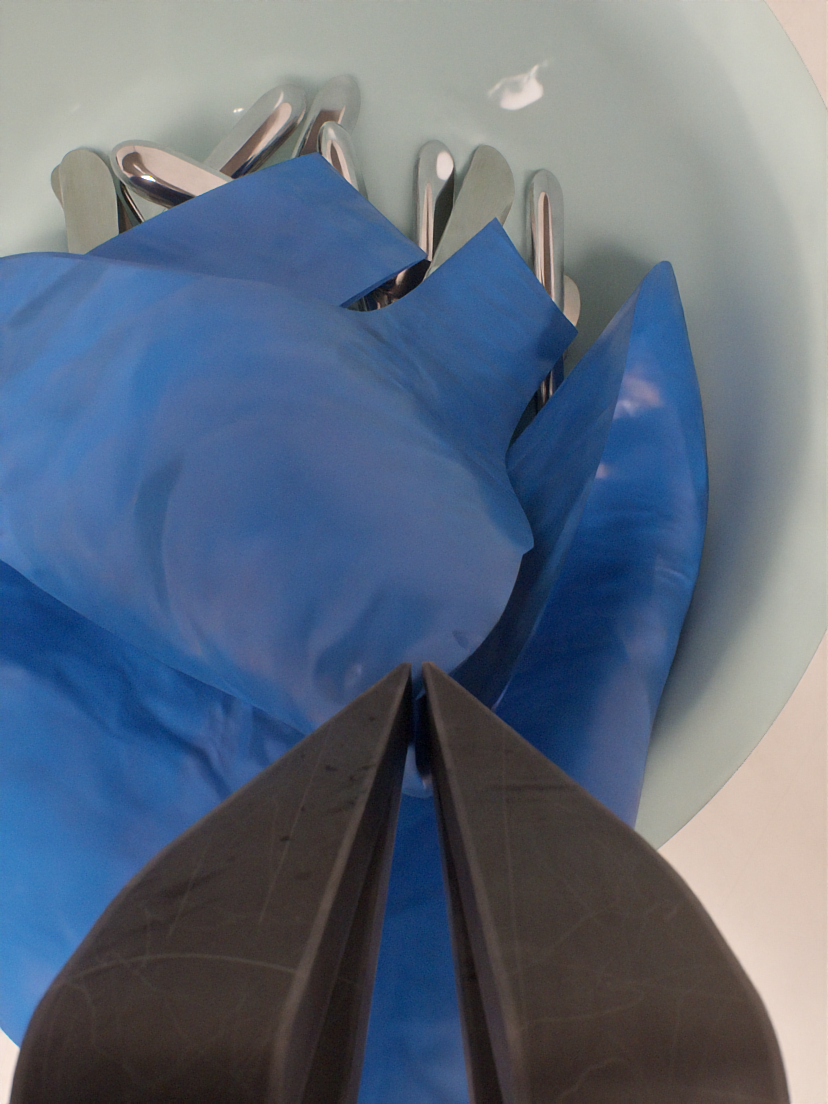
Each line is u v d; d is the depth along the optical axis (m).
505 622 0.168
